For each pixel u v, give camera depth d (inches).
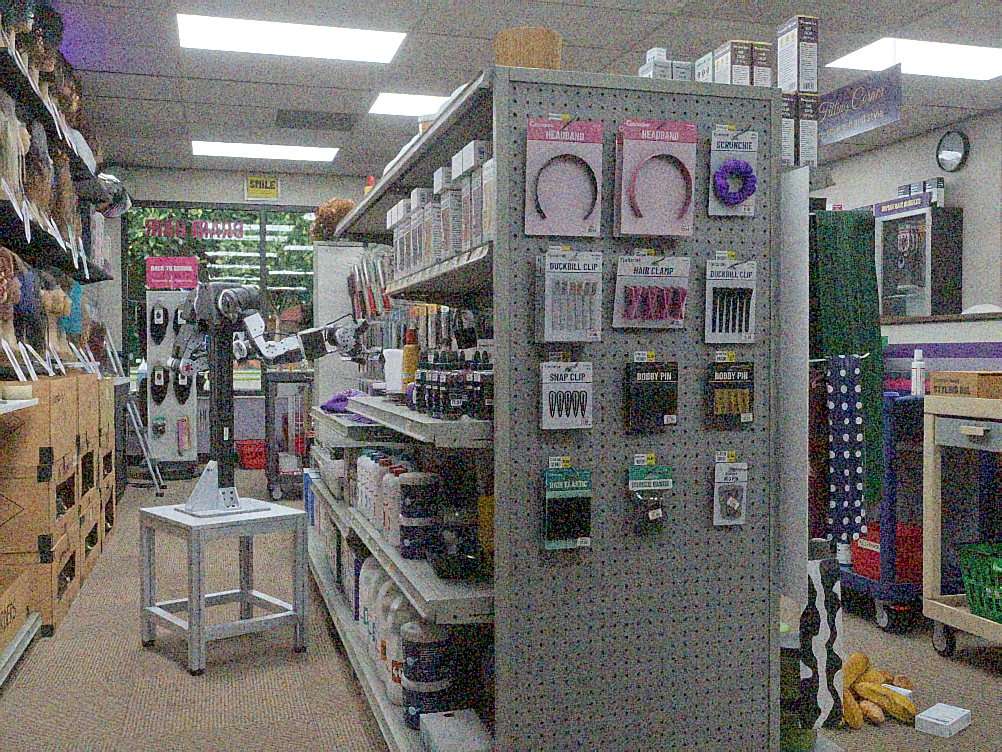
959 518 151.20
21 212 146.27
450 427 74.75
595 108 75.85
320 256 213.56
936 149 293.38
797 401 78.55
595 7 191.47
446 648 89.17
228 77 240.21
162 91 252.26
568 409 73.76
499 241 73.82
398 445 176.36
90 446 182.37
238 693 115.27
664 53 106.19
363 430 120.49
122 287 350.62
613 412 76.72
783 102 83.04
